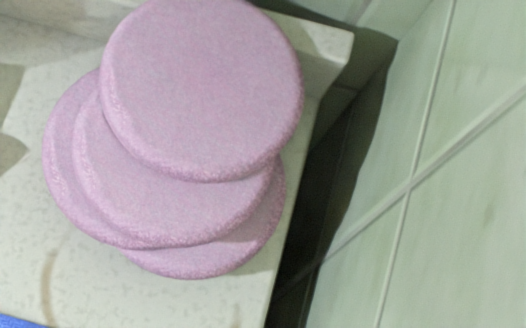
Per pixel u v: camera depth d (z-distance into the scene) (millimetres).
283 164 585
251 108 520
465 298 364
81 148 528
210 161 514
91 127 529
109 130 528
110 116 519
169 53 523
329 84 568
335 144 655
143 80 519
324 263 594
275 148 519
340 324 522
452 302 375
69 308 572
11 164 583
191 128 516
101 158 526
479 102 406
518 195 342
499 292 336
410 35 543
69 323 571
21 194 581
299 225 698
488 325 337
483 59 416
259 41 528
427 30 512
